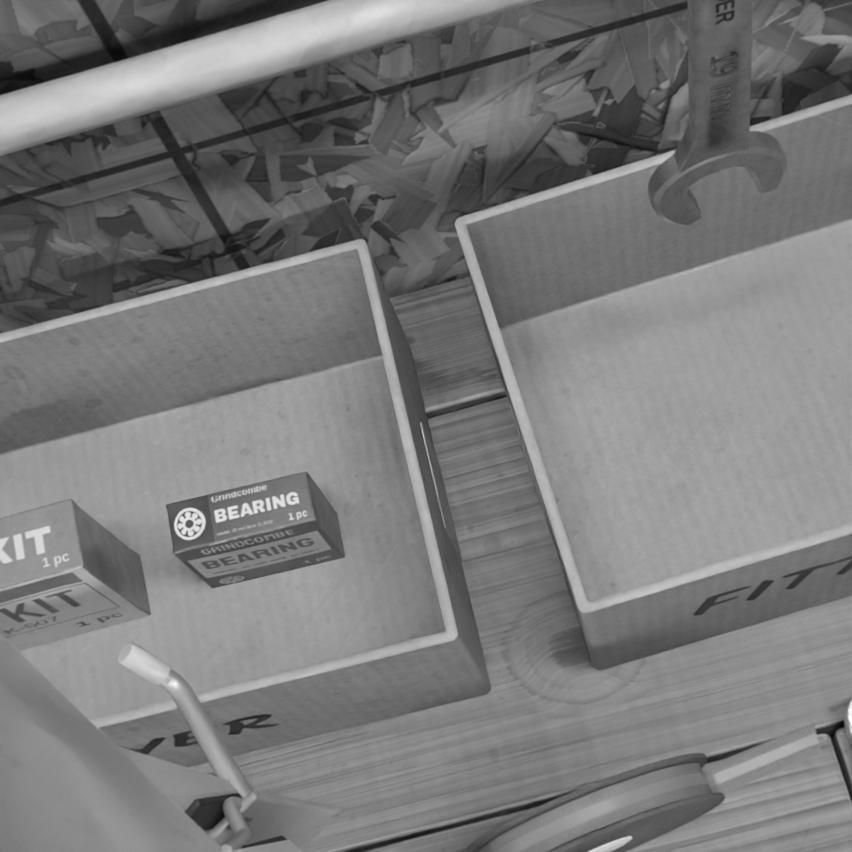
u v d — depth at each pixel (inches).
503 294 28.31
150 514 29.39
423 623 27.97
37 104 21.11
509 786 27.01
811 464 27.91
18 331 26.06
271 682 23.53
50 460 30.04
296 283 26.37
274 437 29.54
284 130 24.57
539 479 23.96
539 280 28.17
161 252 27.14
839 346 28.53
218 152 24.72
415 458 24.36
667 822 24.60
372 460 29.11
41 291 27.43
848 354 28.46
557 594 27.97
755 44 25.39
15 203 24.73
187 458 29.65
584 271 28.32
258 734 26.57
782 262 29.21
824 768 26.36
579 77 25.10
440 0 20.82
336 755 27.61
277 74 21.32
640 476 28.28
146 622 28.72
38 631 28.08
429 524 23.97
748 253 29.36
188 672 28.30
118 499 29.58
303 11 21.05
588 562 27.91
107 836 8.70
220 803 14.25
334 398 29.62
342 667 23.48
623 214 26.69
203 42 21.06
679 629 25.99
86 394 28.61
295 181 26.02
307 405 29.65
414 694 26.26
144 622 28.72
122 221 25.93
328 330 28.28
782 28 25.14
